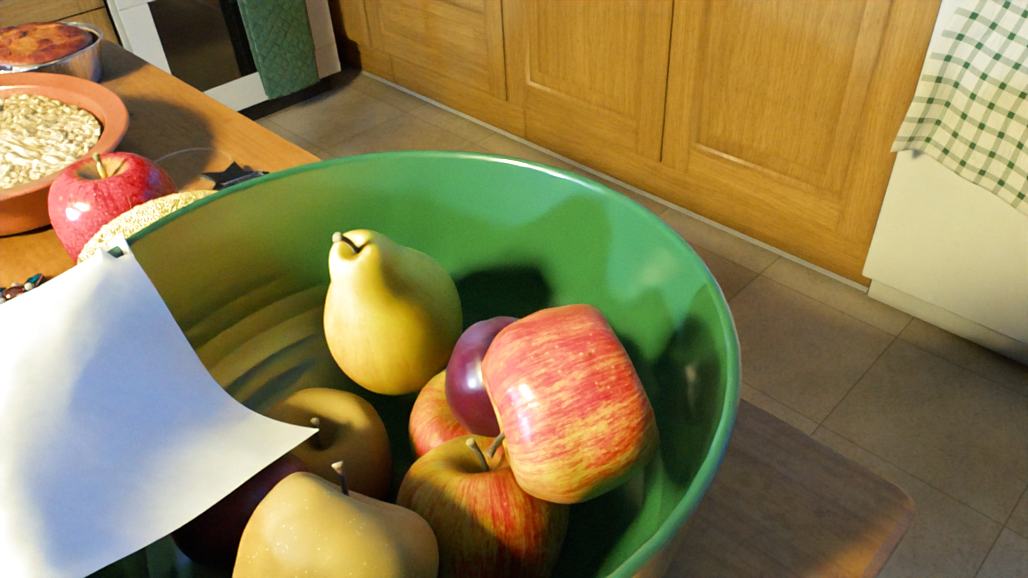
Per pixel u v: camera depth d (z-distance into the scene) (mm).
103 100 662
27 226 585
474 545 280
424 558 253
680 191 1893
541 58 1919
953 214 1345
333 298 352
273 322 422
